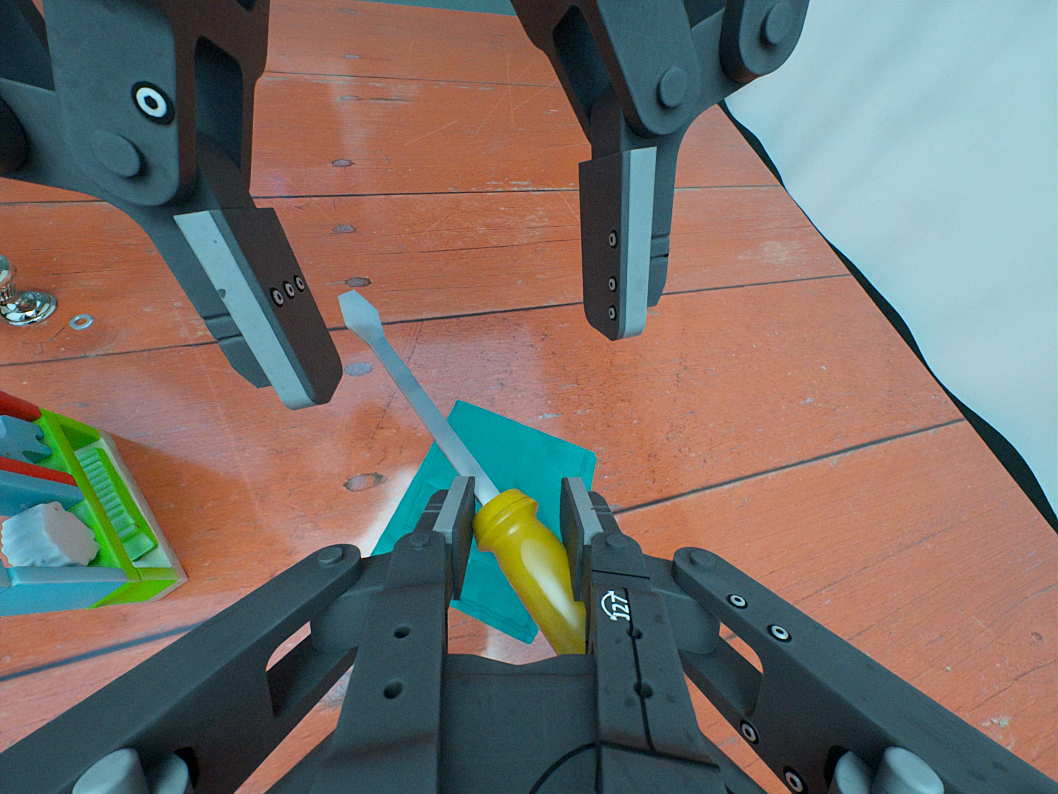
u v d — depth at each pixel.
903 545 0.336
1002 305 0.387
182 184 0.051
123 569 0.200
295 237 0.379
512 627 0.258
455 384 0.335
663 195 0.071
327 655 0.076
